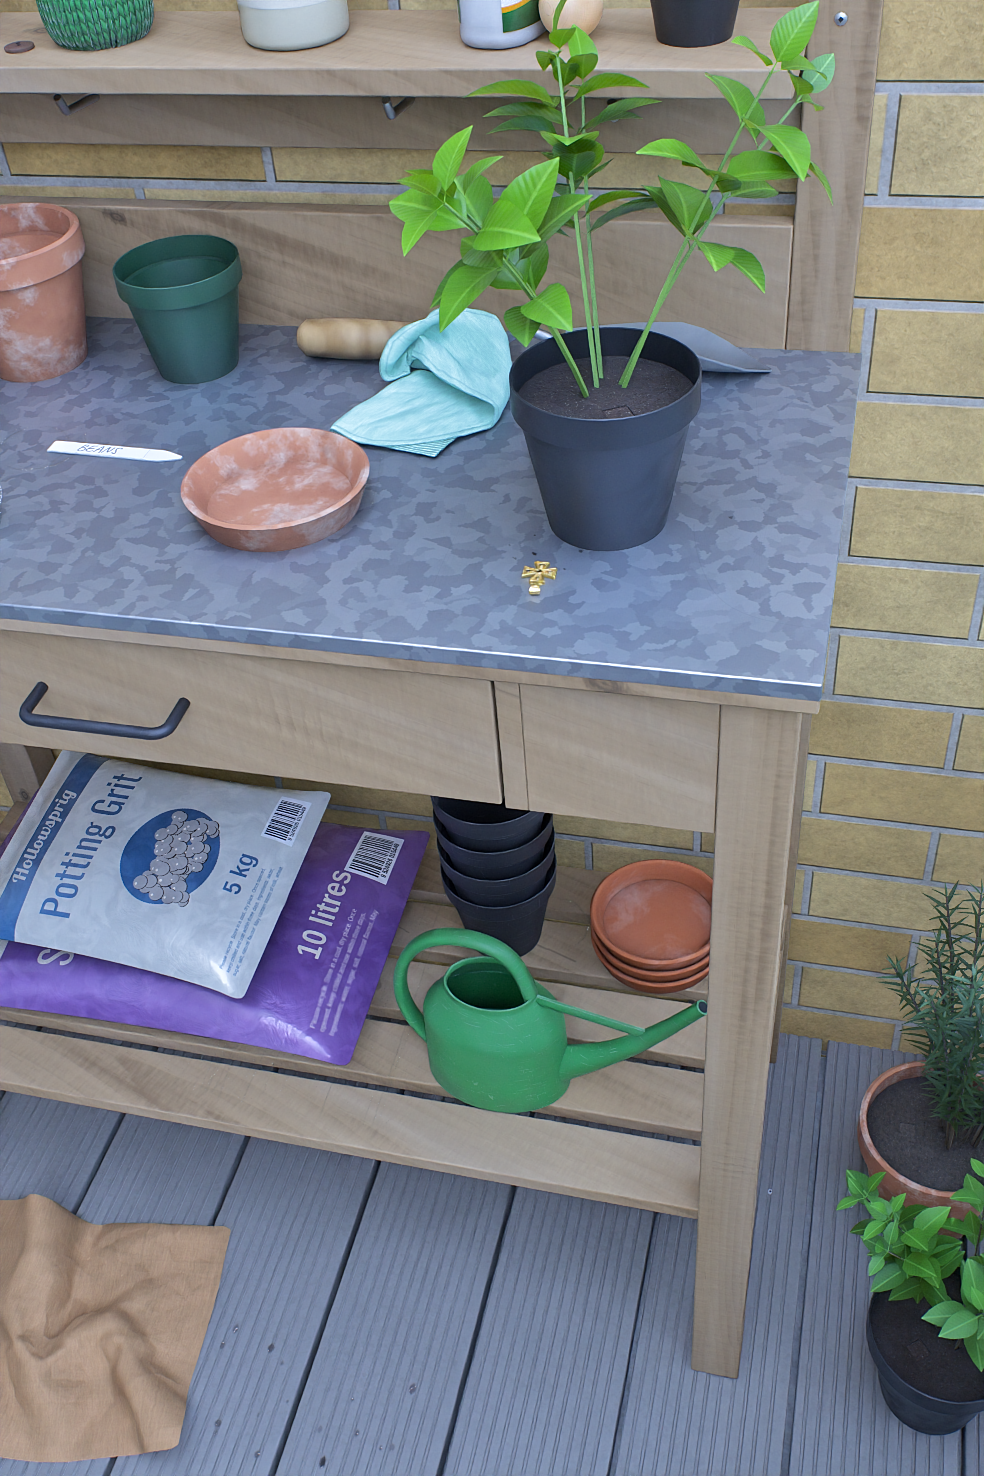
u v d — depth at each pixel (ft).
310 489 3.057
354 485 3.029
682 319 3.408
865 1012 5.150
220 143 3.454
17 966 4.399
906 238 3.306
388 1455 4.323
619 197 2.653
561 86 2.628
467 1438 4.343
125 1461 4.372
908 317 3.427
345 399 3.369
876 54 2.934
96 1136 5.235
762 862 2.889
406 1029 4.409
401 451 3.176
